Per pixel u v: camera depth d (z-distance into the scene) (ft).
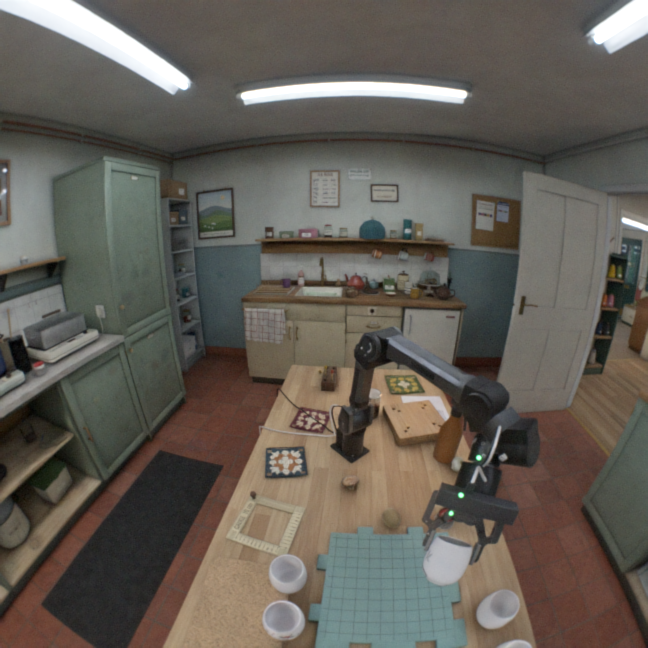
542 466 4.782
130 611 2.233
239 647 0.907
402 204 8.618
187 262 10.109
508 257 8.508
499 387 1.295
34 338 3.779
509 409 1.238
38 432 3.691
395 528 1.789
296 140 8.430
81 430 3.976
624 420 5.230
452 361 8.079
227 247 9.904
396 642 0.912
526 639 0.675
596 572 1.972
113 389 4.993
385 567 1.446
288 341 8.466
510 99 4.189
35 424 3.874
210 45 3.144
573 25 1.396
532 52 2.400
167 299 6.945
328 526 1.857
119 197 4.838
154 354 6.473
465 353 9.808
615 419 5.424
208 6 2.188
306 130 8.006
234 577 1.392
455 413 2.282
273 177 8.929
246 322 8.262
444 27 2.531
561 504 3.653
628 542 1.748
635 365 8.073
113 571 2.803
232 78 4.398
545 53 2.277
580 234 5.120
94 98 3.756
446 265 8.957
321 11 2.527
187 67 3.684
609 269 7.118
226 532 1.763
